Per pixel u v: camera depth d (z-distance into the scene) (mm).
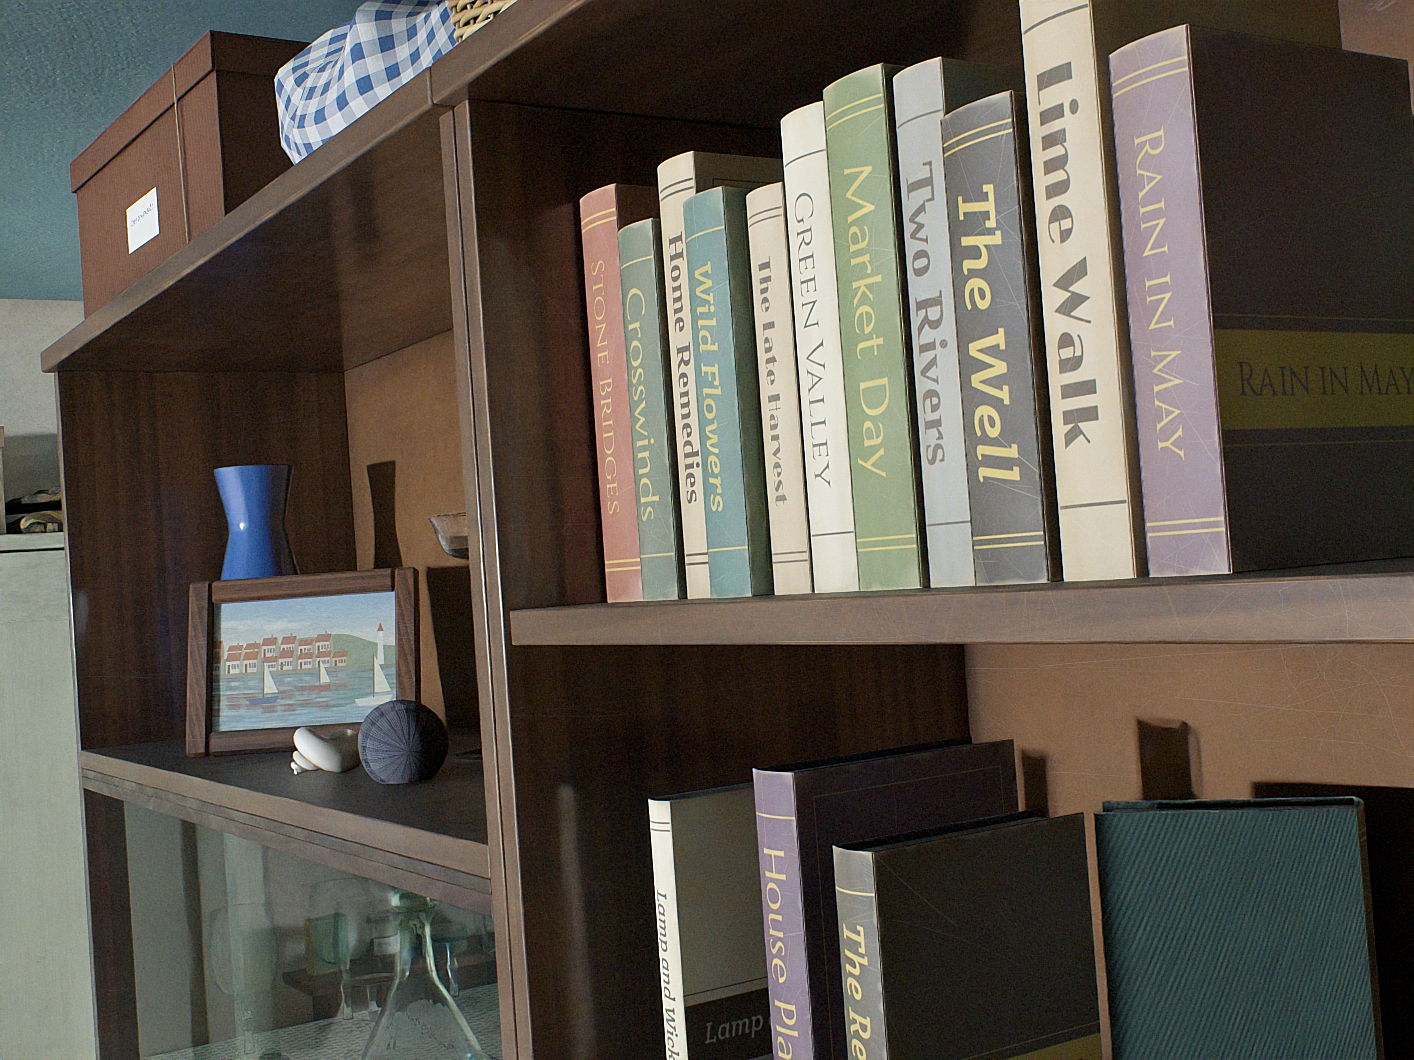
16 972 2286
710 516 766
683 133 924
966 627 557
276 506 1666
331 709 1499
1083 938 739
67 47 1556
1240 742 838
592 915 865
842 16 769
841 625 615
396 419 1740
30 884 2303
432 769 1186
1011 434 602
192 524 1761
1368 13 758
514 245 864
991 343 608
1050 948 728
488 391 851
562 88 850
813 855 745
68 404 1701
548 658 860
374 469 1798
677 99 884
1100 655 916
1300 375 557
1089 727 925
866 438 676
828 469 703
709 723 910
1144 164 552
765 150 953
